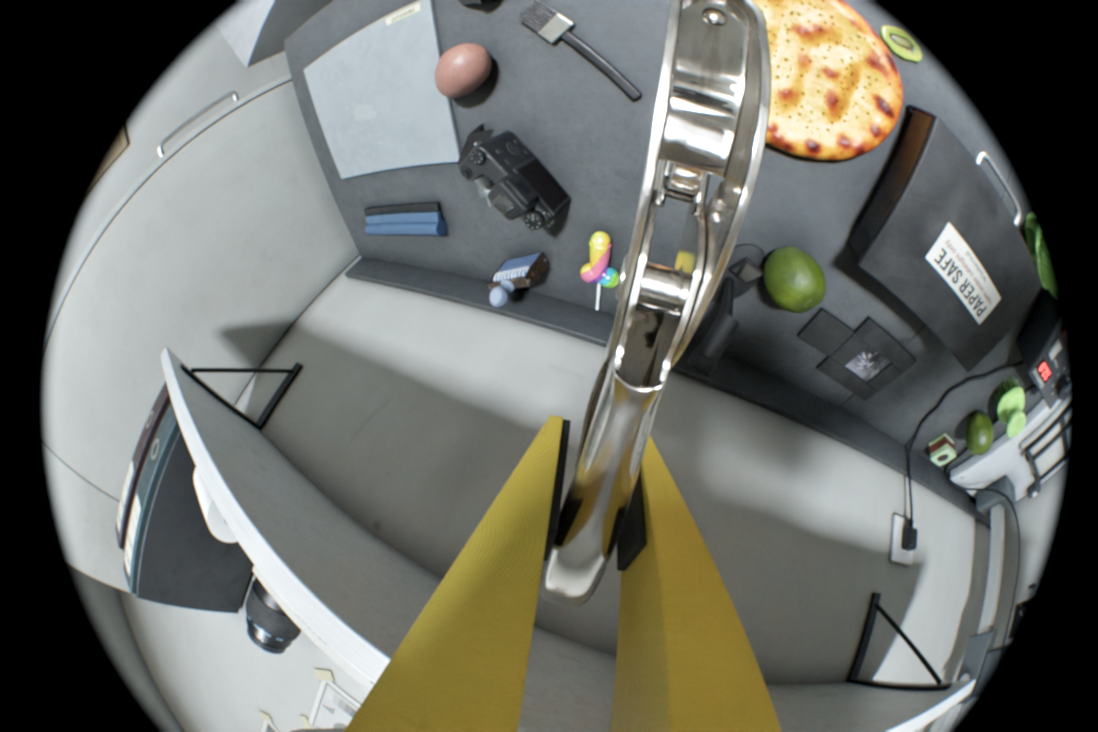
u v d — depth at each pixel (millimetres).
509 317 505
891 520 309
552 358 468
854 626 240
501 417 423
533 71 206
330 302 564
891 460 345
